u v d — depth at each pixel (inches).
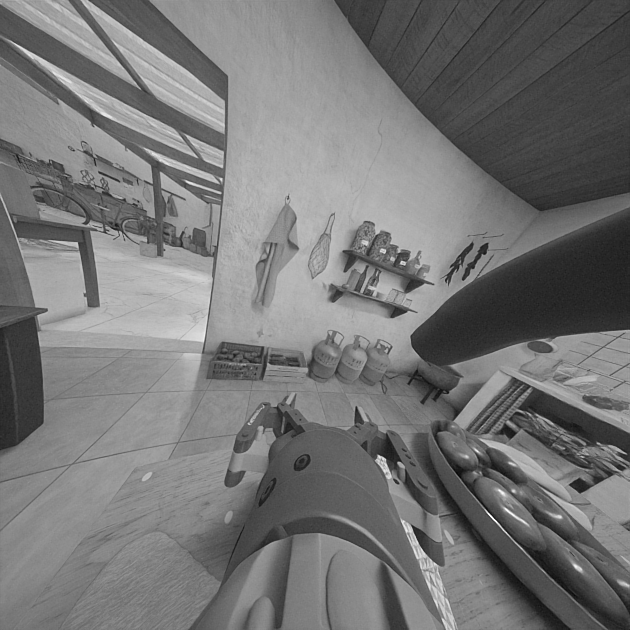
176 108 80.89
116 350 52.83
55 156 200.93
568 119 47.20
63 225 54.90
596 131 49.04
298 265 57.42
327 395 61.36
